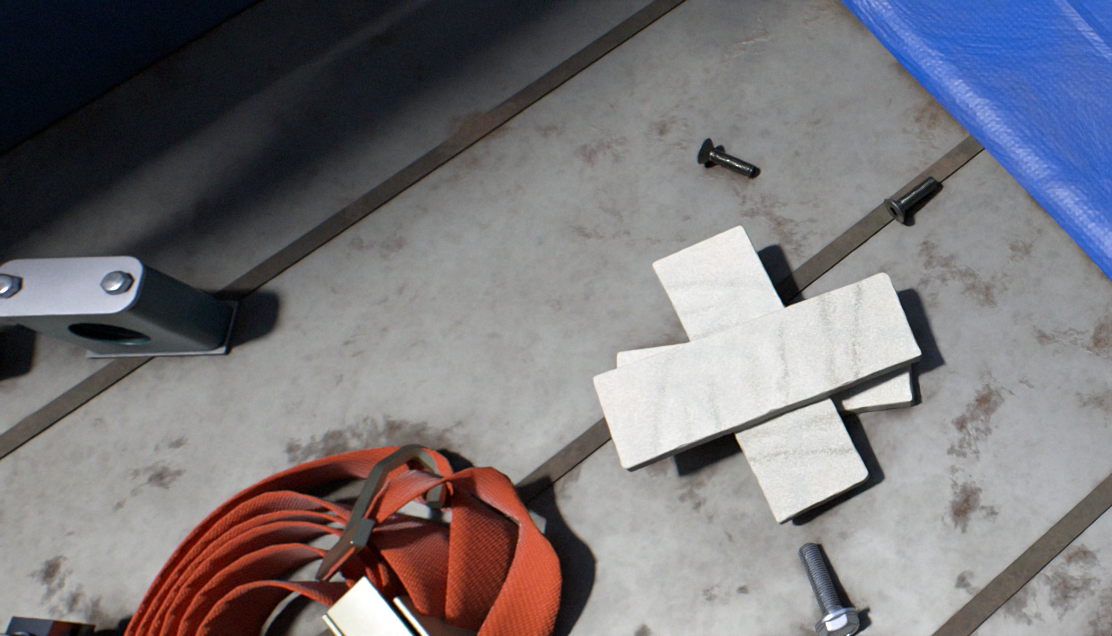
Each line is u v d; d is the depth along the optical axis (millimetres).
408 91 640
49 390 580
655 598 536
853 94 635
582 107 635
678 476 557
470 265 601
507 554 537
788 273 596
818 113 631
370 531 496
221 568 523
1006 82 631
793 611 533
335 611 492
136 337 574
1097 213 602
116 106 640
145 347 576
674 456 561
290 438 568
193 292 564
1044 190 607
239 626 519
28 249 609
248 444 568
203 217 614
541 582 523
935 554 541
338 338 587
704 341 540
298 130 632
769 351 542
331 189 619
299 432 569
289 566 540
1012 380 572
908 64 635
